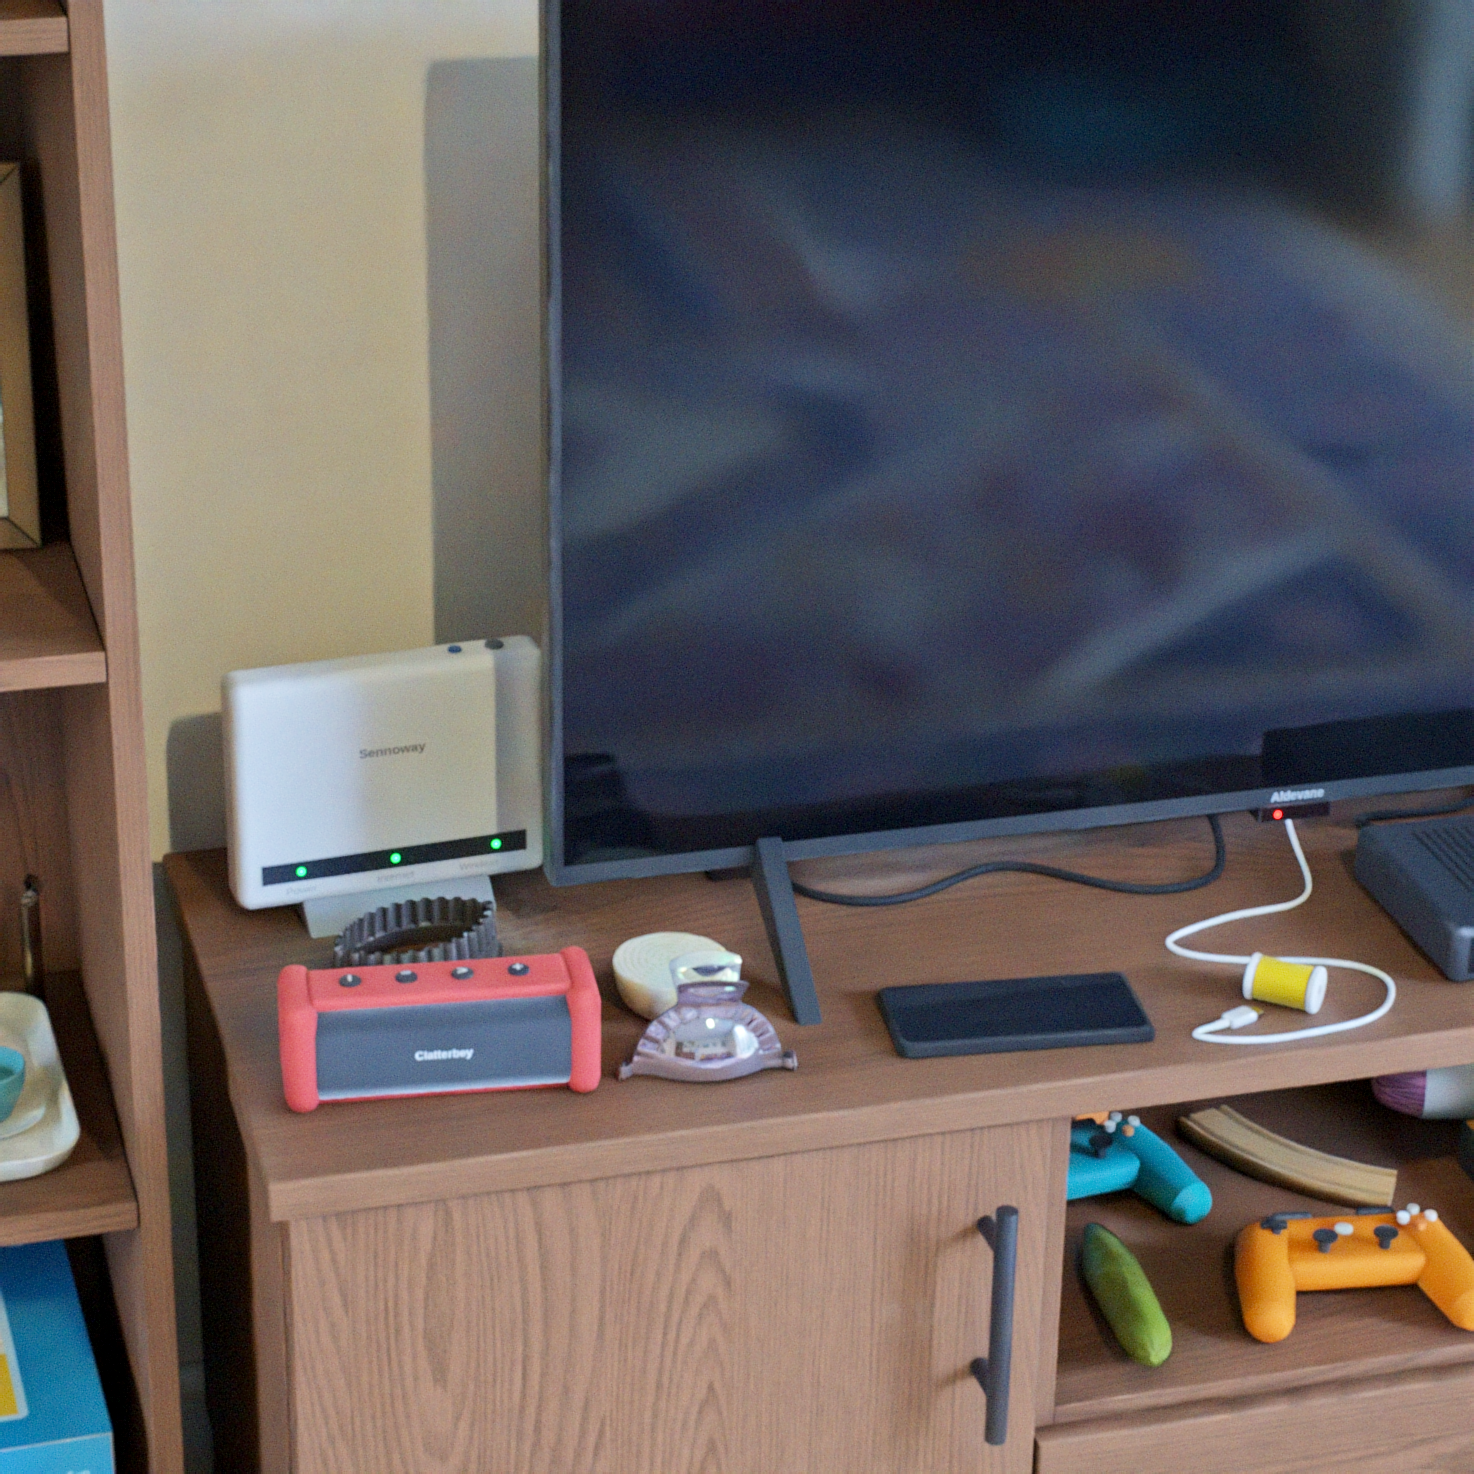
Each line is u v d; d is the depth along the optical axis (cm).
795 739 230.2
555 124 210.2
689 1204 219.6
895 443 223.9
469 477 243.9
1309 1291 247.8
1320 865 247.6
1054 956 235.7
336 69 230.5
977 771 234.6
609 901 241.4
